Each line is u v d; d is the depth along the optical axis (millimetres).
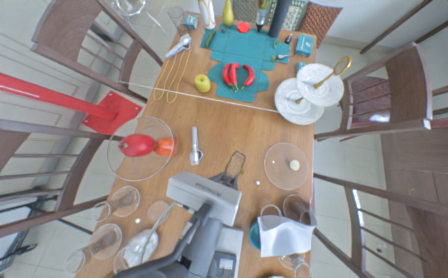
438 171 880
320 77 384
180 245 66
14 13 745
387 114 785
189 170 431
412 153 1027
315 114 468
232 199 105
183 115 481
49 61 906
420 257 339
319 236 628
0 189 807
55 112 981
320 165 1198
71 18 427
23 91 687
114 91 1286
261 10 492
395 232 1057
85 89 1136
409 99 408
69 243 954
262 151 460
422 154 971
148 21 1543
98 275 350
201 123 476
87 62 1115
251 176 436
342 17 1311
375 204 1134
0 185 804
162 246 374
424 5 1047
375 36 1429
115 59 1383
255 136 474
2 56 732
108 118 1156
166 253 370
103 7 503
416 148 1010
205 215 90
